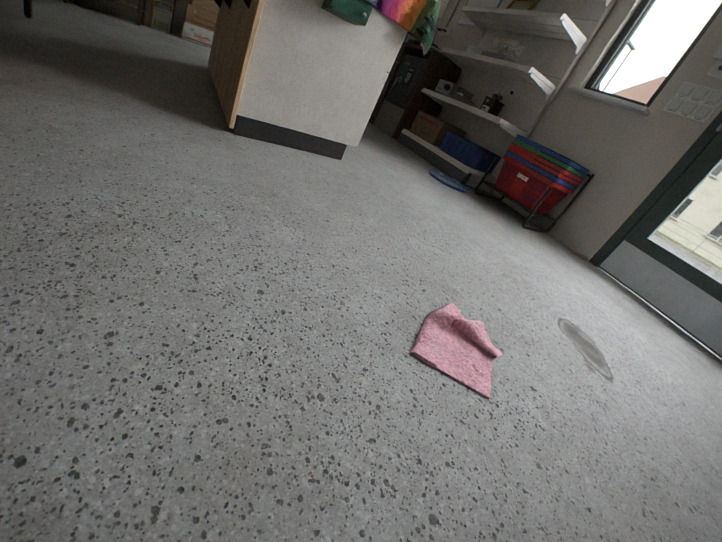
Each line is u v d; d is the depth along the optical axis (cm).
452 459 44.2
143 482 28.5
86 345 37.2
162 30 414.4
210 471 31.8
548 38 214.7
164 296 48.7
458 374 59.8
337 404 45.1
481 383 60.1
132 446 30.6
